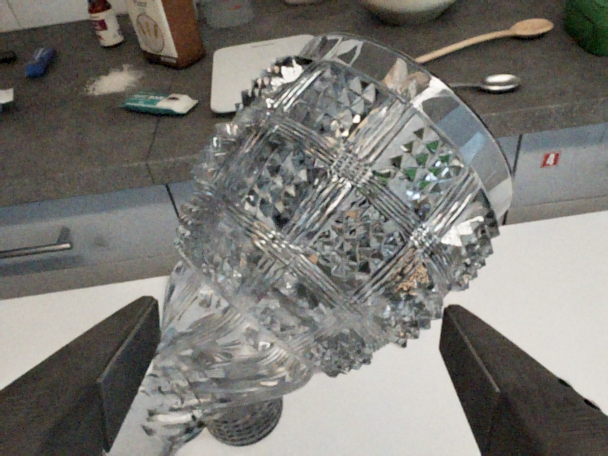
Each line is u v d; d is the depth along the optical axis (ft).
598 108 2.008
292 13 3.169
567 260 1.959
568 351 1.664
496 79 2.151
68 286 2.672
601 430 0.315
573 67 2.198
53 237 2.436
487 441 0.374
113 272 2.625
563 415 0.329
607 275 1.880
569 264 1.942
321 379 1.698
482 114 1.999
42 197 2.113
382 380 1.668
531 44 2.420
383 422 1.559
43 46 3.279
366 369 1.706
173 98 2.313
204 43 2.960
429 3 2.589
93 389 0.354
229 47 2.706
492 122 2.018
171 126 2.236
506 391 0.358
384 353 1.744
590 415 0.329
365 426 1.556
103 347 0.396
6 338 2.007
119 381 0.394
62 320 2.044
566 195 2.482
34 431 0.299
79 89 2.674
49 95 2.663
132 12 2.626
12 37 3.508
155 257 2.574
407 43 2.605
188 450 1.567
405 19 2.744
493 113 1.996
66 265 2.568
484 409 0.379
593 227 2.075
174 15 2.519
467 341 0.429
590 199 2.511
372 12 3.010
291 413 1.618
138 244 2.505
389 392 1.632
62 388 0.341
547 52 2.336
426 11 2.652
